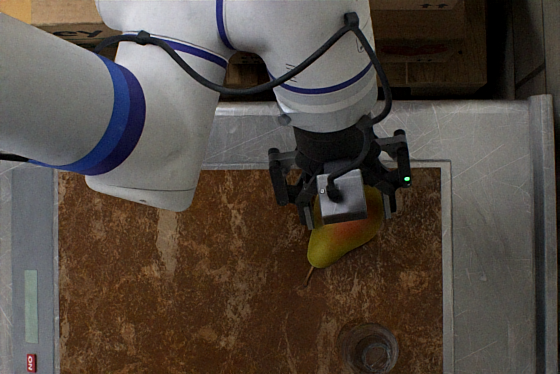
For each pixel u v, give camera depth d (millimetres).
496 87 1872
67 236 1312
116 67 987
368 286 1306
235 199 1313
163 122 1024
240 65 1784
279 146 1418
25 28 885
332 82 1057
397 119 1419
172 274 1308
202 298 1306
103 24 1445
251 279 1307
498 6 1835
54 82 894
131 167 1017
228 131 1419
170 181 1052
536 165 1392
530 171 1410
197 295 1307
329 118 1091
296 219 1311
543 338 1373
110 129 963
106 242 1311
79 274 1309
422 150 1416
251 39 1046
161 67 1048
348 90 1071
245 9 1030
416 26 1599
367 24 1049
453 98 1923
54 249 1312
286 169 1195
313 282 1307
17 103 866
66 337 1305
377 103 1426
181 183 1061
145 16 1060
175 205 1065
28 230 1363
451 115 1418
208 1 1043
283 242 1310
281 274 1307
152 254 1310
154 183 1045
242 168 1316
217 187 1314
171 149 1040
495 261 1407
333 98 1071
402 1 1545
